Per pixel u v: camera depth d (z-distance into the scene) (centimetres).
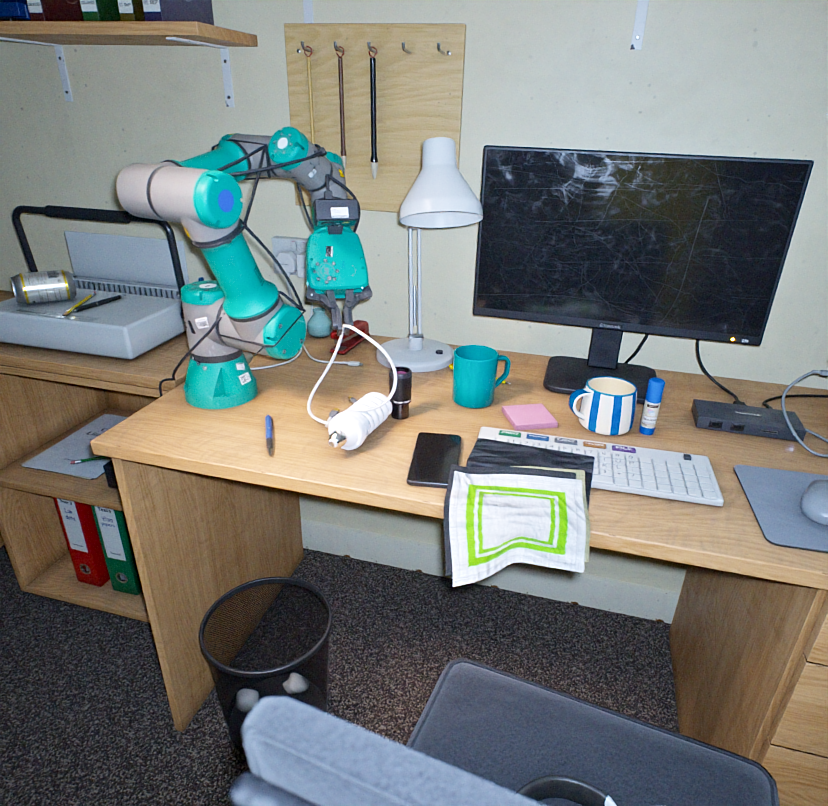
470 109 124.3
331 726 34.4
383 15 121.1
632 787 77.3
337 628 159.3
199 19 122.1
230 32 119.8
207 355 105.3
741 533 80.3
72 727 132.0
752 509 84.9
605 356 125.8
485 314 123.2
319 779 33.4
